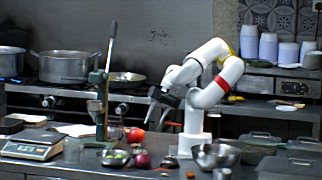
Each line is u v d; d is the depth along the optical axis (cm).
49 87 587.2
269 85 564.0
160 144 429.9
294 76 559.1
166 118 615.3
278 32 593.6
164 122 563.8
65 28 632.7
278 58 584.1
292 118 538.8
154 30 617.5
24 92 588.5
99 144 417.0
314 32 591.8
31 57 642.5
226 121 611.6
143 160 385.7
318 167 373.5
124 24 622.2
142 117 620.7
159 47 618.5
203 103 397.8
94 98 577.3
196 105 399.9
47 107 581.3
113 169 384.3
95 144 417.4
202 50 404.8
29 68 644.2
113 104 593.0
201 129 410.5
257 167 371.1
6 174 389.4
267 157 387.4
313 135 537.7
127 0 618.9
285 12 590.4
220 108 548.5
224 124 612.2
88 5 626.2
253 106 550.0
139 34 620.6
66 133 412.6
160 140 437.5
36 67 642.8
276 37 584.3
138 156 387.1
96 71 404.7
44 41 638.0
